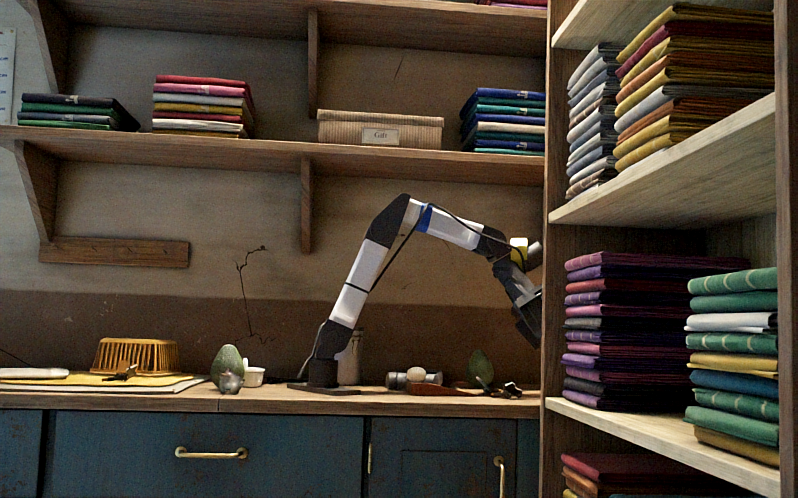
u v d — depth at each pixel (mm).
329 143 1744
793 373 629
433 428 1426
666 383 1192
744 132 750
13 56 1930
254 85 1997
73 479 1344
